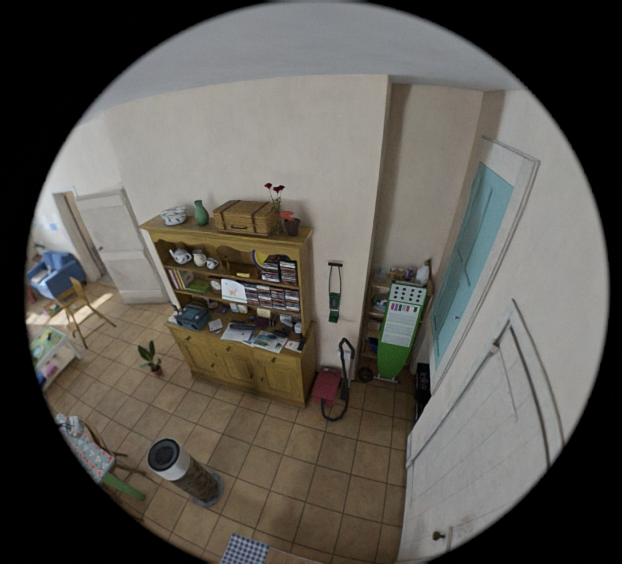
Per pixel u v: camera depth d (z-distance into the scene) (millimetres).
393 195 2316
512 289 1063
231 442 2512
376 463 2340
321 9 352
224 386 3040
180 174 2031
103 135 2706
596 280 560
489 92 1498
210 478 2001
